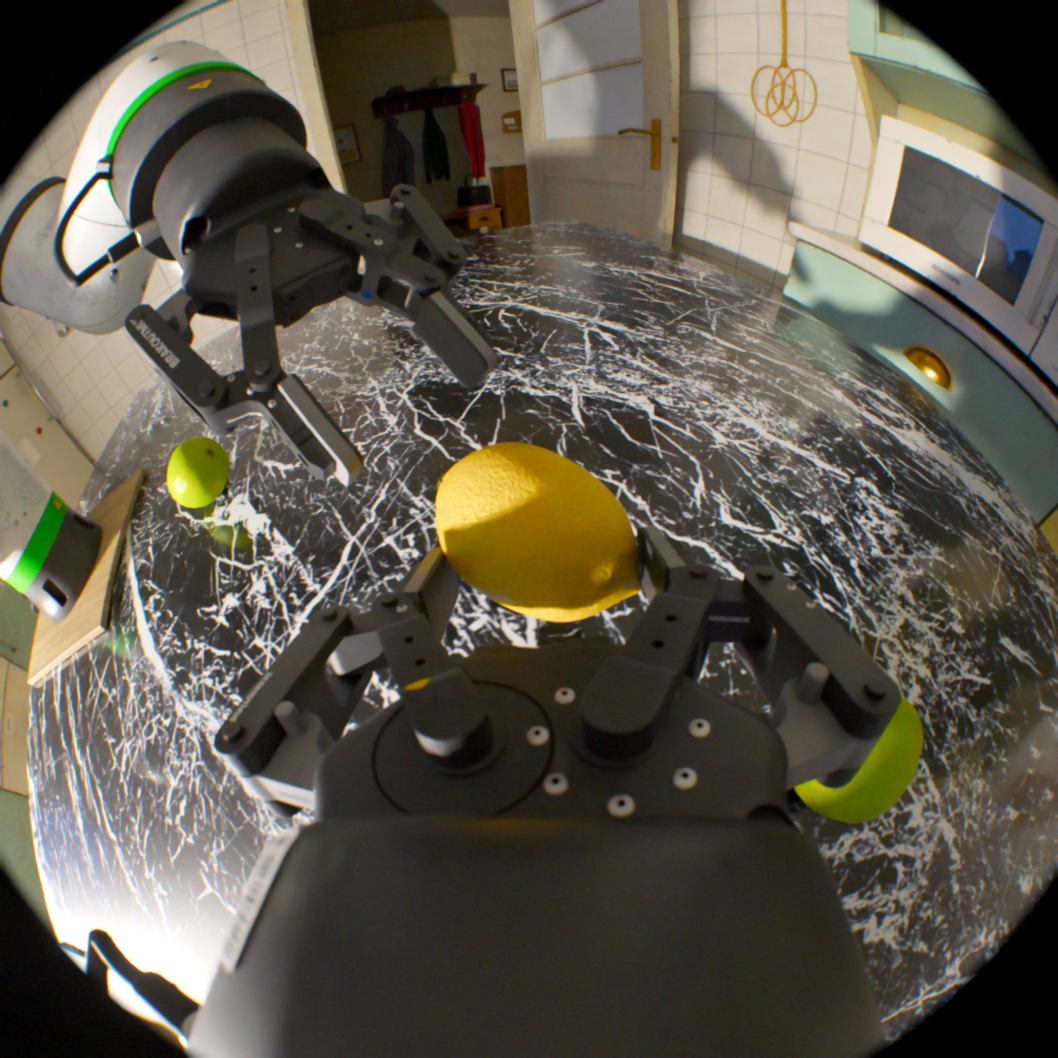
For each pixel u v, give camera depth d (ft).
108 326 0.441
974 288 0.667
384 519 0.842
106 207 0.213
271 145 0.223
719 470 0.853
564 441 0.941
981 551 0.613
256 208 0.284
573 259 1.894
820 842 0.370
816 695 0.180
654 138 2.271
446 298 0.425
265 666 0.643
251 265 0.275
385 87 4.989
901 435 0.907
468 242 2.411
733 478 0.835
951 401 1.034
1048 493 0.593
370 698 0.607
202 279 0.260
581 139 2.998
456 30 4.018
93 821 0.324
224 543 0.846
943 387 1.050
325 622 0.313
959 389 0.963
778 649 0.243
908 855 0.282
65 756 0.407
